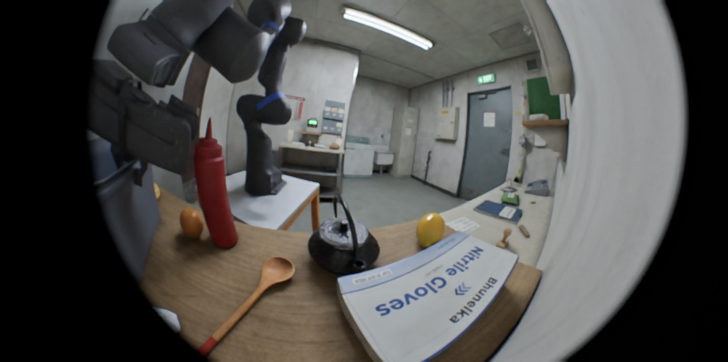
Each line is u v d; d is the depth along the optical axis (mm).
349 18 1575
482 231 407
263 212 302
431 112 3379
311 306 62
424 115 3593
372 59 2722
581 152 111
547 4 166
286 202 412
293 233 196
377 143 3806
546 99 491
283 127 1847
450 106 2873
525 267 92
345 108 2289
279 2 252
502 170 1749
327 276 123
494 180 1829
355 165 3083
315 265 138
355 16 1485
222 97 1198
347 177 2988
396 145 3667
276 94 449
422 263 123
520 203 574
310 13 1430
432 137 3222
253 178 381
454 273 99
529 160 1349
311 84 2053
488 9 1042
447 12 1277
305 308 56
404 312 53
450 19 1374
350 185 2601
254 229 156
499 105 1972
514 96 1680
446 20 1407
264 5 213
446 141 2837
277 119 451
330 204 1742
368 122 3719
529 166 1330
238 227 135
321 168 1974
